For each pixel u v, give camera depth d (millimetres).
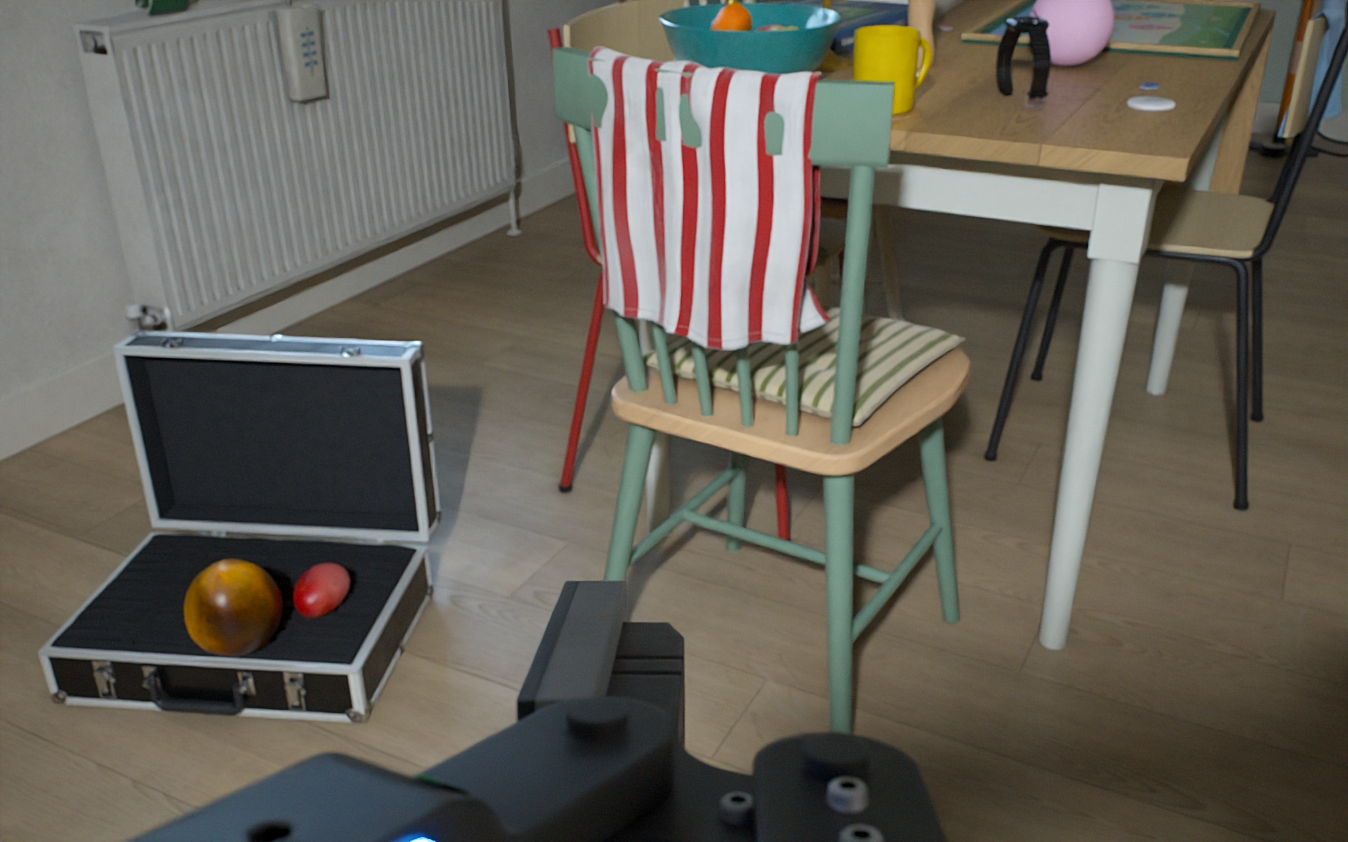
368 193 2889
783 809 82
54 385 2386
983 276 3193
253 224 2602
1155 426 2416
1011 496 2174
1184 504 2148
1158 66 1817
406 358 1744
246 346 1789
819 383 1461
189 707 1636
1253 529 2074
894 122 1522
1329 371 2644
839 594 1458
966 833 1466
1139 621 1843
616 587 133
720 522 1744
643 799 91
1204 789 1531
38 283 2326
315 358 1758
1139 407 2493
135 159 2310
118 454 2336
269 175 2614
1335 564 1979
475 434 2401
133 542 2057
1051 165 1417
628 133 1265
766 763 89
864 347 1557
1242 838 1459
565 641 117
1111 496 2174
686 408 1481
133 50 2254
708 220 1232
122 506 2163
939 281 3163
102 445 2369
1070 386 2584
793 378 1362
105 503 2172
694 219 1257
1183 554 2006
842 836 77
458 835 74
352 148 2812
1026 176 1520
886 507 2141
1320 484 2209
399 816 71
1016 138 1441
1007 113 1557
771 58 1587
